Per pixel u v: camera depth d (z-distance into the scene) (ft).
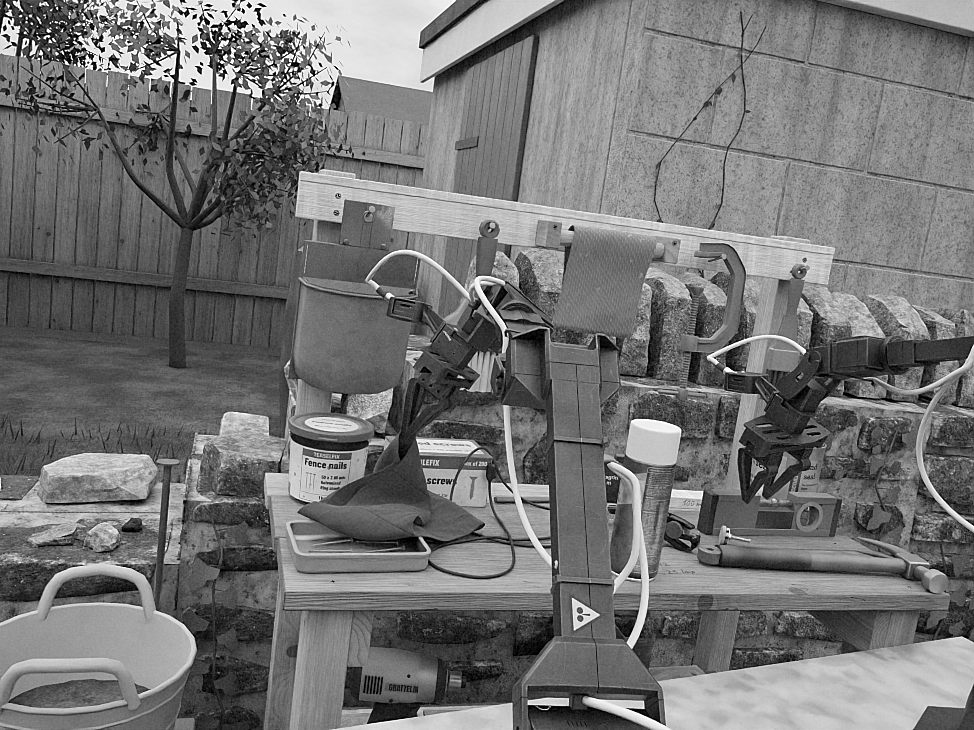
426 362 3.305
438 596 3.071
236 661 4.894
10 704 3.347
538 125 8.499
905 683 3.327
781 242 4.561
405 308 3.529
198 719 4.796
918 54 7.070
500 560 3.439
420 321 3.525
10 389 13.759
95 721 3.432
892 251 7.361
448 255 11.303
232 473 4.808
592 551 2.120
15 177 17.664
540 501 4.221
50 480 5.317
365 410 5.096
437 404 3.449
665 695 2.997
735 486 4.927
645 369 5.618
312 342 3.871
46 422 12.247
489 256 4.022
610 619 2.048
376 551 3.310
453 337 3.510
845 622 3.895
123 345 18.574
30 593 4.527
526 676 1.936
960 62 7.191
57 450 11.099
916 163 7.259
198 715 4.880
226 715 4.909
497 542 3.645
